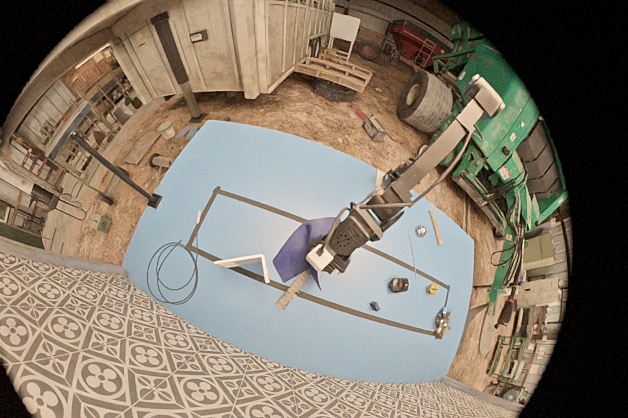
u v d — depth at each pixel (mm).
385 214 271
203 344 395
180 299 498
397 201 248
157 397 144
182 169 604
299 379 385
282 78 1278
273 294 505
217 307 495
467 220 1425
